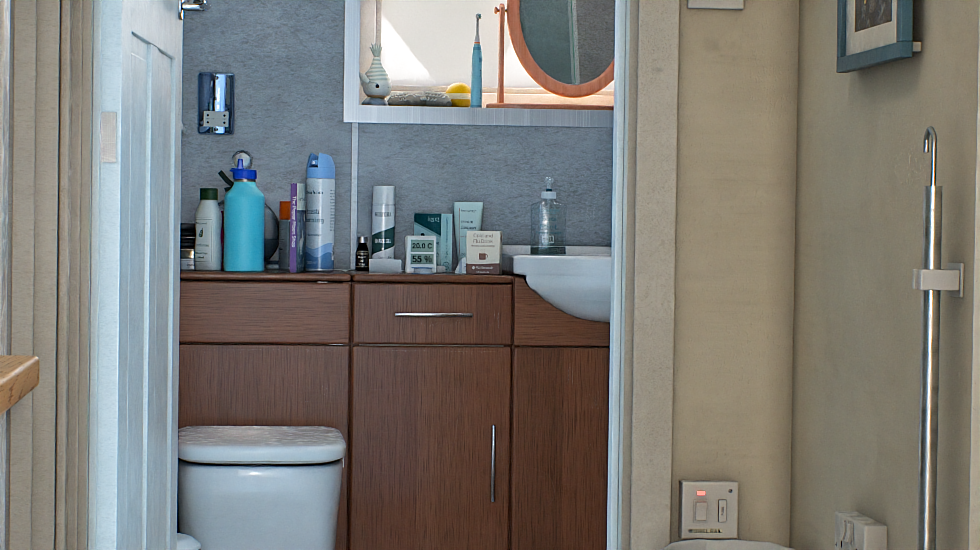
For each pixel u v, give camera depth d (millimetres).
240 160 4990
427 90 5545
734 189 3385
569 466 4993
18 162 3177
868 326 2992
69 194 3234
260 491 4413
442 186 5302
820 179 3250
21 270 3181
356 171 5276
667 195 3360
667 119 3357
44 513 3205
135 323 3606
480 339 4964
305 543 4473
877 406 2946
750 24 3381
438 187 5301
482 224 5315
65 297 3213
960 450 2604
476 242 5022
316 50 5262
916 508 2771
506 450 4976
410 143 5291
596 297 4914
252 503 4416
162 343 3966
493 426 4935
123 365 3446
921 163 2767
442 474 4962
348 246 5281
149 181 3738
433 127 5296
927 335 2611
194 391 4901
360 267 5246
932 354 2611
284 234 5157
